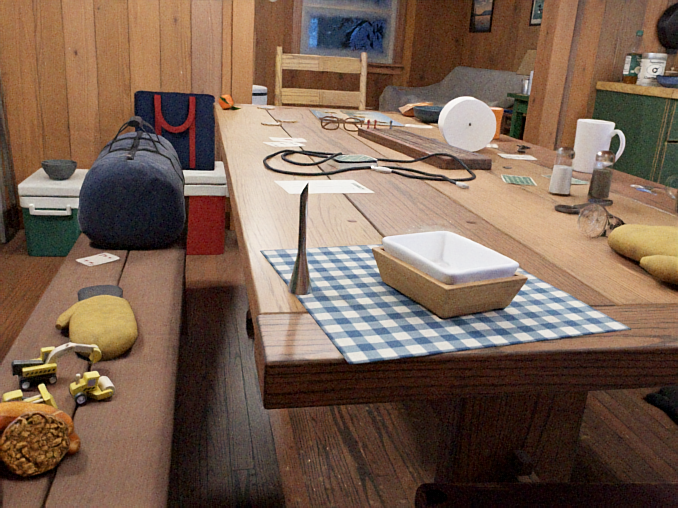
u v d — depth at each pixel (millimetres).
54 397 961
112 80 3100
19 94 3032
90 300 1215
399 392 505
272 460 1564
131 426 904
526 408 1003
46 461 788
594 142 1384
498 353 515
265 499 1428
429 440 1691
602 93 3610
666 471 1632
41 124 3096
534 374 528
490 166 1365
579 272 727
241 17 3118
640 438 1770
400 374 500
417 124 2162
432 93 6972
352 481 1510
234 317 2361
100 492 770
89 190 1572
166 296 1366
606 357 538
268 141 1543
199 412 1744
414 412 1819
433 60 7196
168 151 1887
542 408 1010
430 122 2220
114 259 1562
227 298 2531
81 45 3023
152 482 794
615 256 800
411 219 910
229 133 1630
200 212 2943
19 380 974
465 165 1306
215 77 3198
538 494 814
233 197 994
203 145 2918
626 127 3407
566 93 3632
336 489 1477
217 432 1660
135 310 1285
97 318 1135
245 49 3169
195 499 1413
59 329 1146
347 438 1675
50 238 2824
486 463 1021
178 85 3172
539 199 1103
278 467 1540
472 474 1022
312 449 1618
